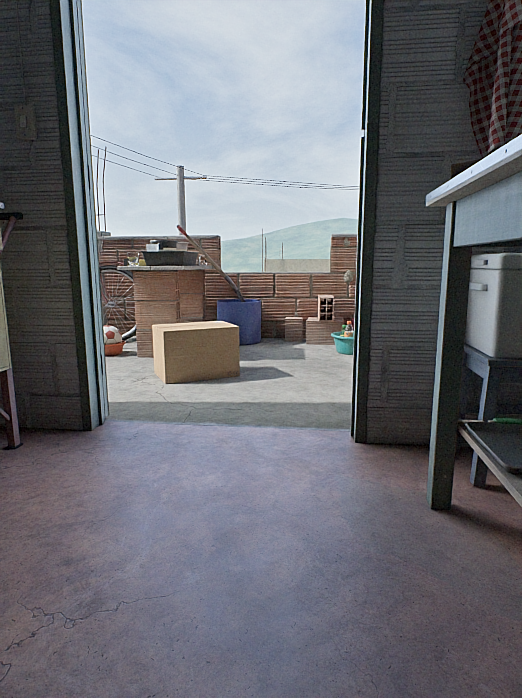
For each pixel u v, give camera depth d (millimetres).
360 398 1700
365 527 1177
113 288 4299
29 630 848
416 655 791
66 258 1748
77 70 1676
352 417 1785
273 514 1240
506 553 1068
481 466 1375
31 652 800
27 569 1018
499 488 1379
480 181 849
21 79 1645
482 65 1433
